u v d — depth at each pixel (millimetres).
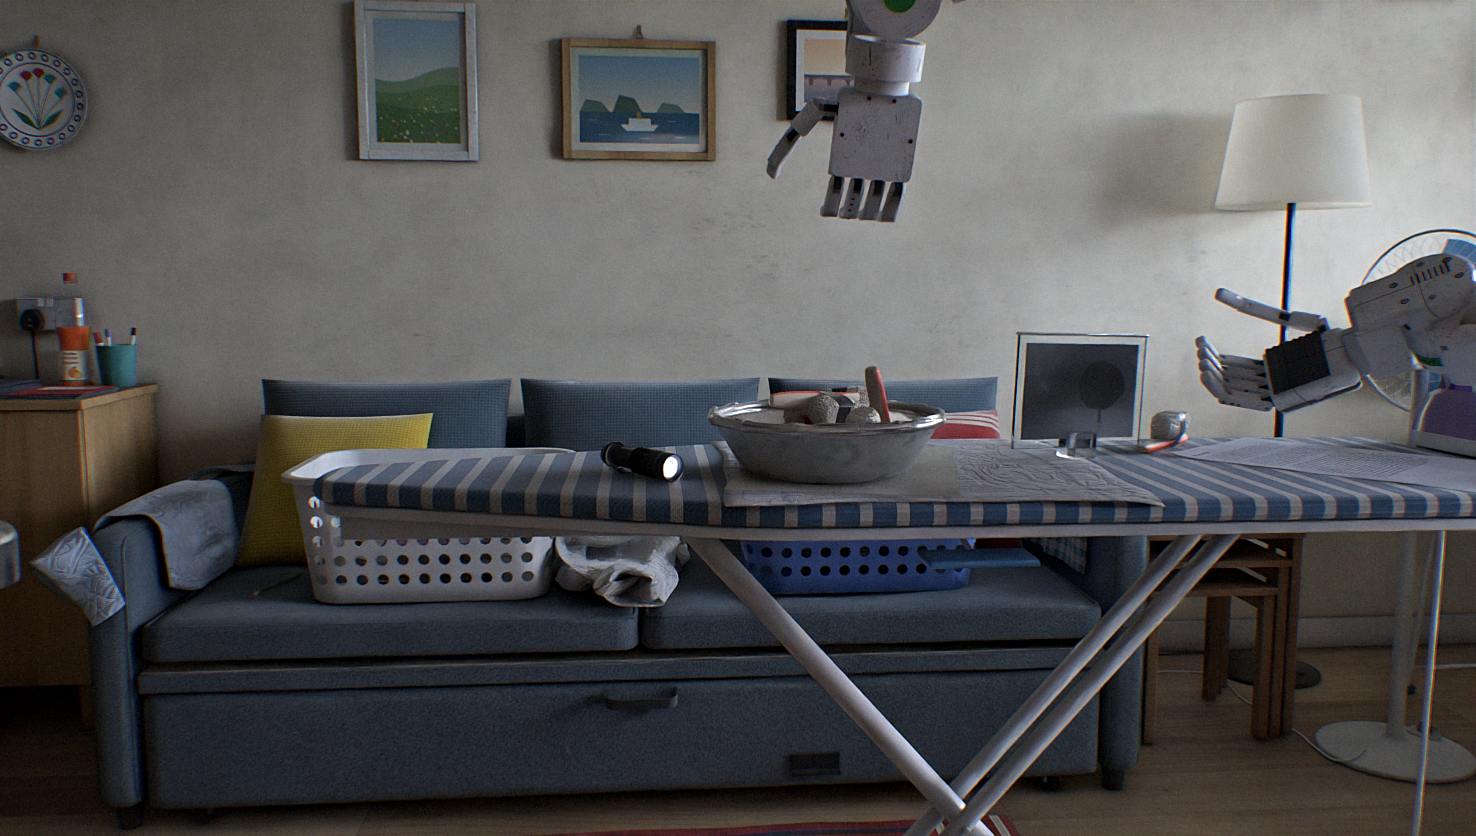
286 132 3017
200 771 2256
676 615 2319
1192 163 3261
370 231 3066
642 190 3122
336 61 3009
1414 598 3481
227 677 2240
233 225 3030
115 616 2205
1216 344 3329
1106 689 2438
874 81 1088
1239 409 3359
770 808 2397
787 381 3025
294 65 3000
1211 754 2680
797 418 1122
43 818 2337
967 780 1257
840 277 3201
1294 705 2989
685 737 2344
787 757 2369
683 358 3185
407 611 2303
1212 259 3299
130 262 3016
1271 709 2774
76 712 2898
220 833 2278
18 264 2990
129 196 2997
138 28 2953
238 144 3009
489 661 2314
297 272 3060
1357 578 3456
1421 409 1386
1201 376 1228
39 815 2350
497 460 1214
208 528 2507
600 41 3050
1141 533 1030
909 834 1262
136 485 2943
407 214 3070
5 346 3010
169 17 2957
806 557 2405
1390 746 2644
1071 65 3196
